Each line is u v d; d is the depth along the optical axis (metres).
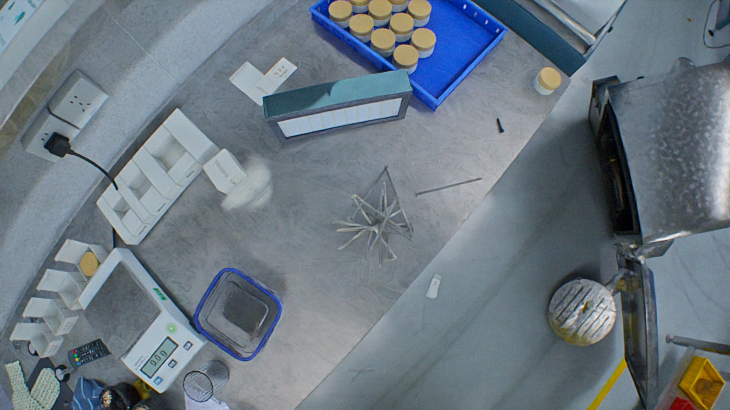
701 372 1.158
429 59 0.784
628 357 1.211
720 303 1.417
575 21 0.742
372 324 0.687
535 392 1.352
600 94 1.127
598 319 1.281
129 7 0.481
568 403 1.340
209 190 0.730
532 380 1.362
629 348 1.281
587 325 1.303
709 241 1.480
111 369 0.652
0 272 0.541
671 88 0.831
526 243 1.469
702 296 1.426
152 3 0.516
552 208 1.498
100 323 0.598
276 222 0.720
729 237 1.485
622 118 0.918
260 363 0.668
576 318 1.333
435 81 0.774
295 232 0.717
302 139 0.752
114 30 0.489
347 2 0.760
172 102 0.724
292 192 0.732
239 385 0.658
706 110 0.767
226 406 0.644
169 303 0.656
